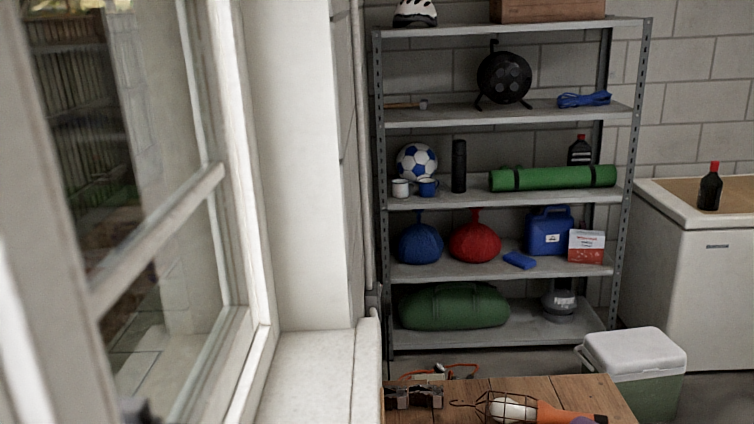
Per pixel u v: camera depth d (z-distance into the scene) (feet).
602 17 8.019
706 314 8.674
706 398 8.610
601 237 9.221
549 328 10.016
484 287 10.061
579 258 9.455
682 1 9.186
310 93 2.921
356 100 4.407
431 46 9.458
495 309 9.931
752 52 9.465
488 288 10.074
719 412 8.316
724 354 8.931
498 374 9.382
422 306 9.926
